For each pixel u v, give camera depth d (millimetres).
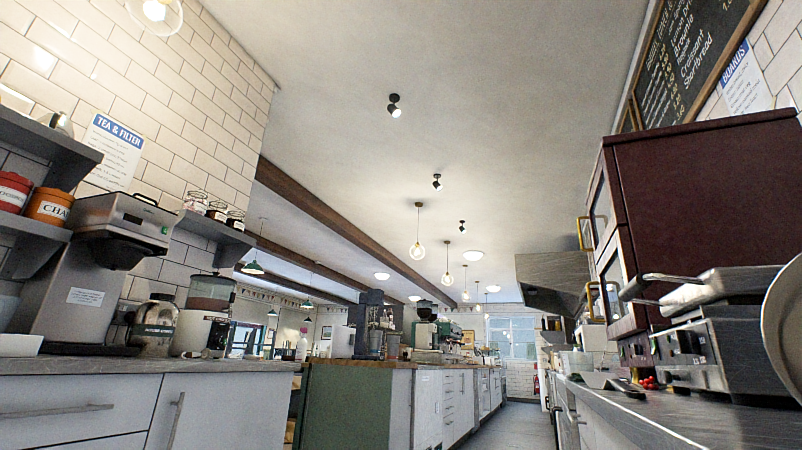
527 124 2760
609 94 2417
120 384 879
